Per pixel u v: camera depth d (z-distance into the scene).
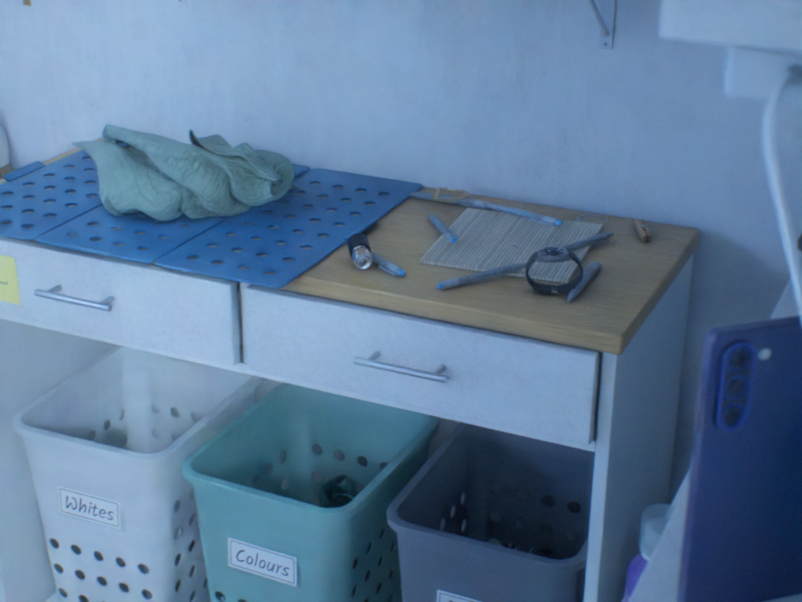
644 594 0.713
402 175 2.124
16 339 2.167
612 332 1.590
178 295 1.833
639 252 1.831
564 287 1.695
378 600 2.124
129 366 2.417
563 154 1.995
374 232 1.895
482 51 1.989
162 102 2.270
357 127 2.127
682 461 2.099
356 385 1.760
